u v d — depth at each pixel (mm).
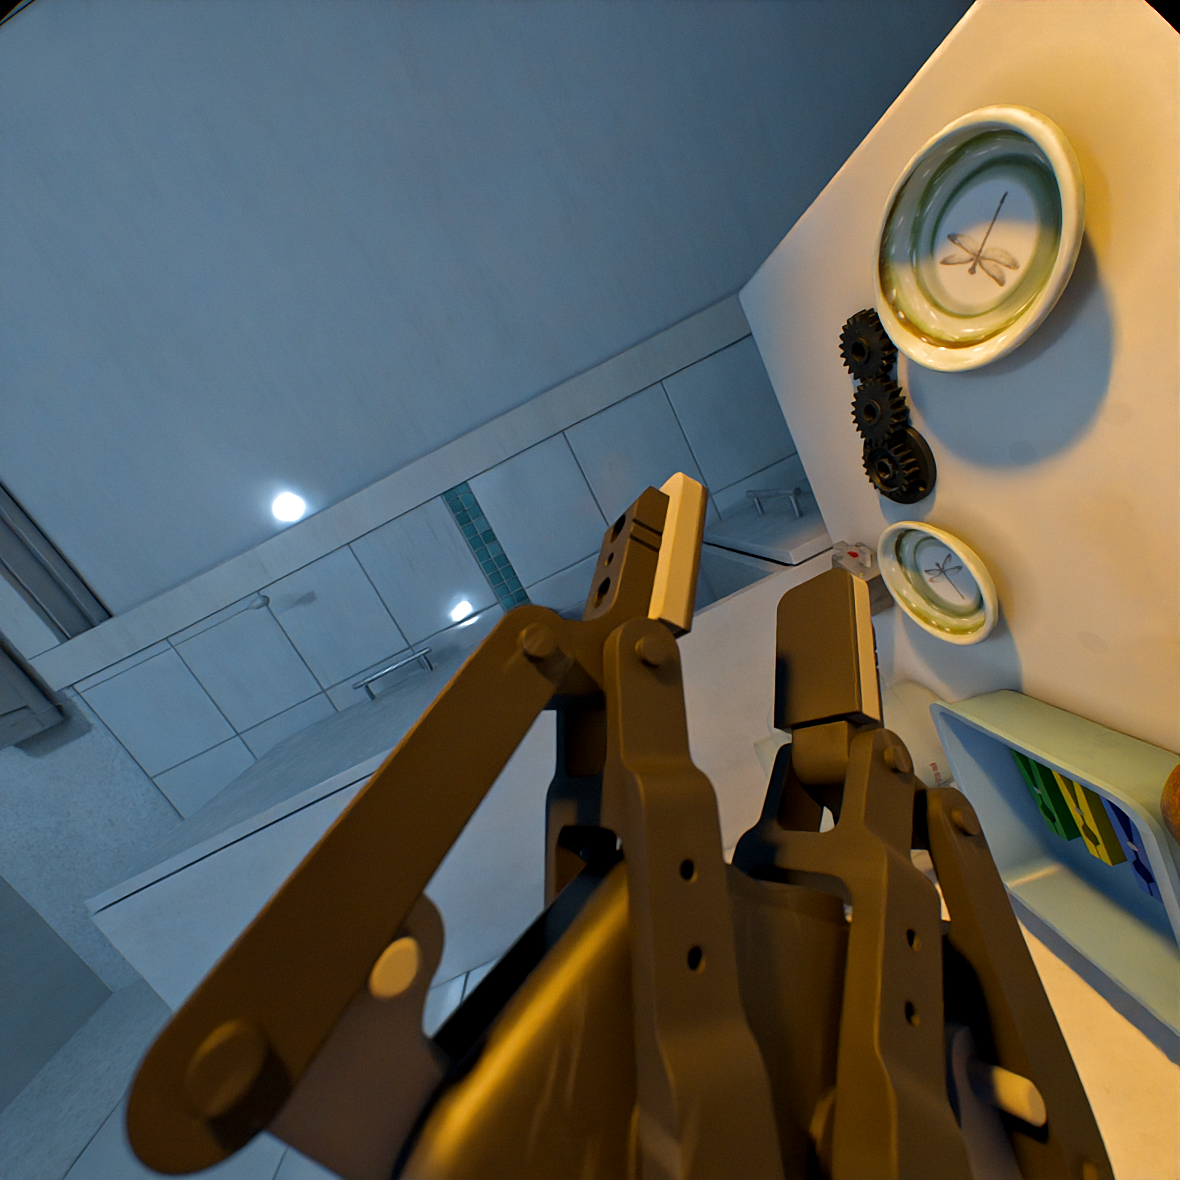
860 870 76
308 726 963
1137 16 151
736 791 599
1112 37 160
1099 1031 345
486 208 864
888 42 847
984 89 197
